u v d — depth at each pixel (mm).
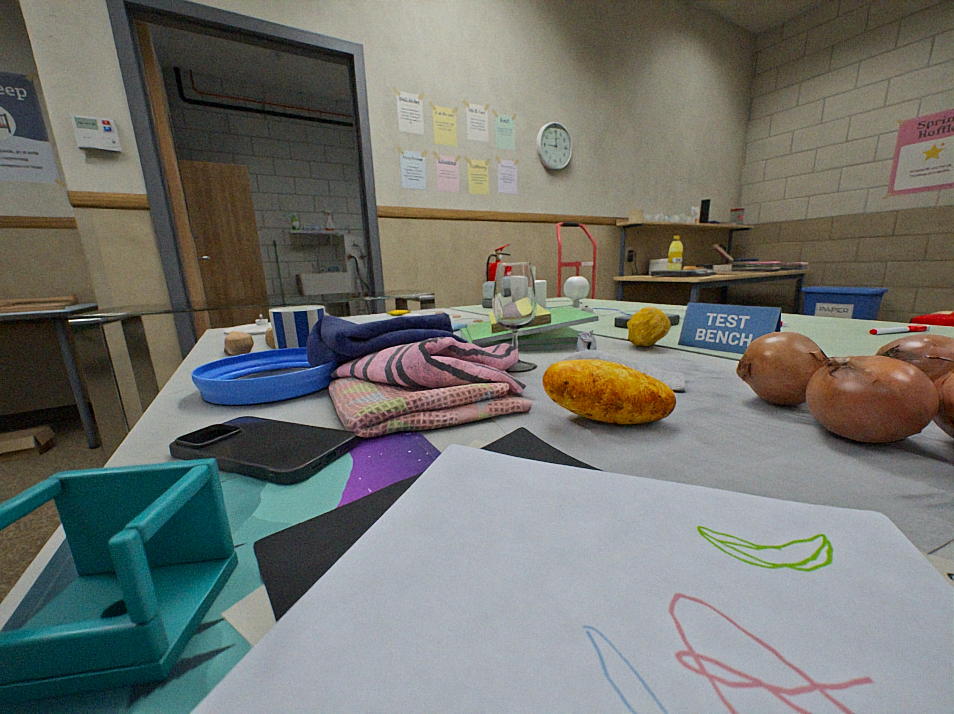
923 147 2949
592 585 181
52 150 2231
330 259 5138
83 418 2010
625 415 340
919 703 131
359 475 287
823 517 224
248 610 175
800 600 171
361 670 146
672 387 447
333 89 4589
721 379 487
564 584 181
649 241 3498
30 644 136
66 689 141
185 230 1927
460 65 2340
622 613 166
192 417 421
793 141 3623
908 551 195
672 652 149
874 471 273
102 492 179
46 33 1502
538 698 134
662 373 489
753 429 345
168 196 1798
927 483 257
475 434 356
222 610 176
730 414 379
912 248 3073
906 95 2987
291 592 183
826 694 134
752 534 211
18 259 2241
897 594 172
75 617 165
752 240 4031
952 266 2912
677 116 3386
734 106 3768
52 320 2088
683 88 3360
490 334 681
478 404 387
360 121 2107
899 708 130
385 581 187
